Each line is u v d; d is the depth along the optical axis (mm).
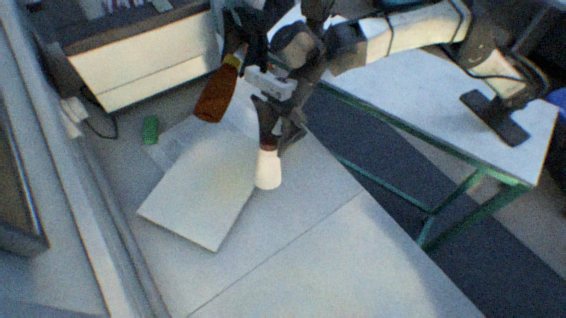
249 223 695
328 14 923
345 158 1863
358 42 517
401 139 1950
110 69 753
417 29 524
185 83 915
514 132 806
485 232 1627
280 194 736
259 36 622
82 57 696
